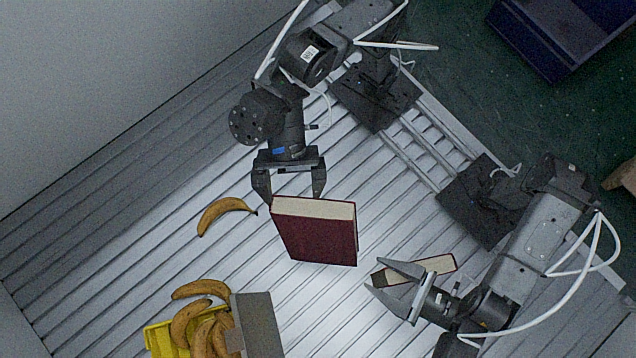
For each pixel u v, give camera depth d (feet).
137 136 3.793
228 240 3.565
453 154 3.813
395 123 3.881
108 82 3.211
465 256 3.573
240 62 4.013
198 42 3.576
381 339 3.419
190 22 3.327
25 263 3.510
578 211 2.107
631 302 3.445
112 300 3.417
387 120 3.794
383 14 2.282
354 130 3.897
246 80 4.008
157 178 3.694
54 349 3.312
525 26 6.475
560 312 3.469
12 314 3.260
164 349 3.322
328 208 2.378
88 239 3.542
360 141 3.827
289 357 3.332
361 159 3.782
